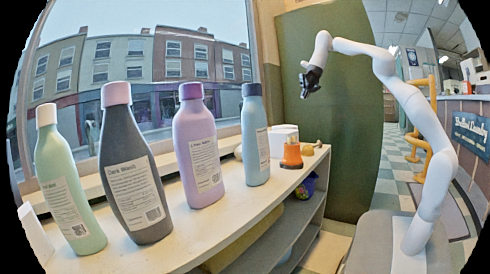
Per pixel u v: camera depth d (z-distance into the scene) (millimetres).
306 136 892
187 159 251
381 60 358
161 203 189
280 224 503
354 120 688
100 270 75
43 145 57
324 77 744
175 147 249
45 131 60
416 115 259
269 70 828
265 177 368
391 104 4799
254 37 779
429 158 801
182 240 186
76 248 71
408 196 784
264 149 355
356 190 730
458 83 1457
